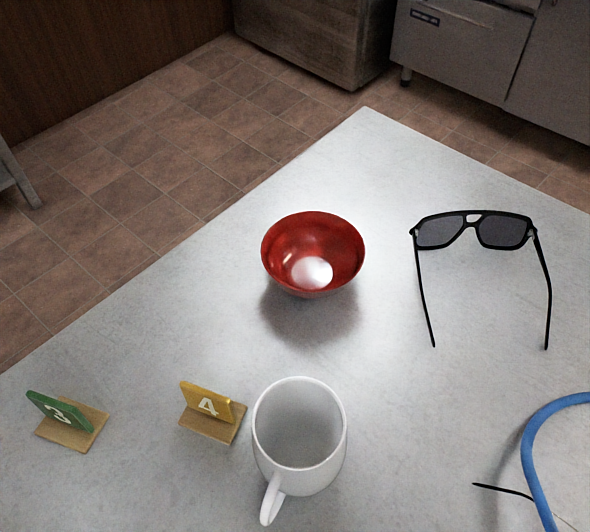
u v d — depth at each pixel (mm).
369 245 677
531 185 1920
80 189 1976
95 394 564
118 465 519
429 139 800
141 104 2287
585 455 514
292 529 480
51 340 606
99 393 565
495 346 585
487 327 600
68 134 2173
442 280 641
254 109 2247
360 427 534
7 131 2083
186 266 665
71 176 2021
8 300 1679
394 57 2202
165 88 2354
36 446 534
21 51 1966
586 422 533
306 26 2182
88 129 2191
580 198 1873
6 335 1602
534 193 725
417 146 792
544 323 601
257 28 2400
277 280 575
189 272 659
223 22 2582
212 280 651
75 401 553
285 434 524
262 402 458
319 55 2227
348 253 633
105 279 1718
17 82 2013
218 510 492
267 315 617
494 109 2192
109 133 2172
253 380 568
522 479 502
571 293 625
